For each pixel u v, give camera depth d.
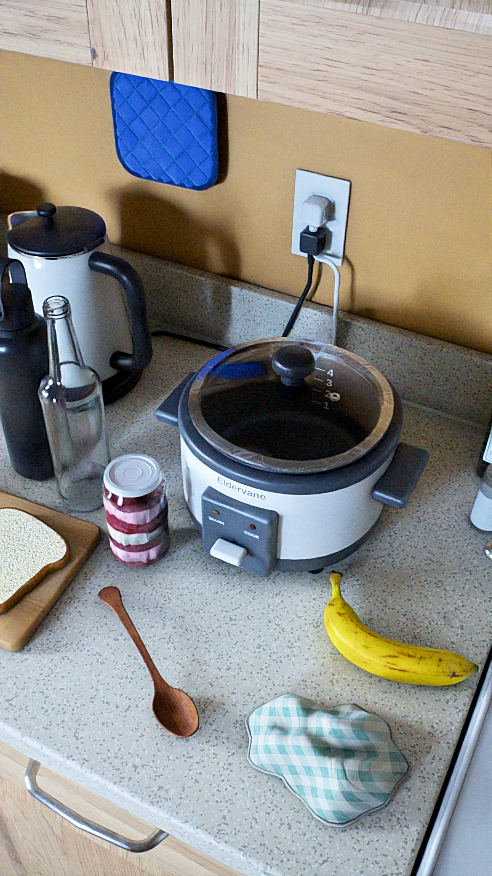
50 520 0.923
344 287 1.067
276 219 1.052
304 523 0.819
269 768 0.725
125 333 1.088
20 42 0.663
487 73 0.514
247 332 1.163
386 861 0.675
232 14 0.567
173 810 0.704
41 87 1.097
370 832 0.692
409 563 0.906
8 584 0.842
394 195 0.957
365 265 1.032
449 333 1.035
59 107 1.103
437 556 0.913
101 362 1.063
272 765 0.721
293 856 0.677
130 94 1.010
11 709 0.771
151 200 1.127
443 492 0.985
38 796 0.818
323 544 0.847
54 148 1.150
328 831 0.692
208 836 0.689
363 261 1.030
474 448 1.042
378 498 0.830
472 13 0.503
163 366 1.156
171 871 0.901
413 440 1.052
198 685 0.793
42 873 1.200
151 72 0.624
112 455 1.024
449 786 0.725
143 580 0.884
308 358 0.820
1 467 1.006
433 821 0.749
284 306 1.104
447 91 0.532
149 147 1.044
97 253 0.982
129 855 0.950
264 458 0.791
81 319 1.016
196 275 1.145
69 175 1.168
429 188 0.932
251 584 0.882
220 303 1.153
